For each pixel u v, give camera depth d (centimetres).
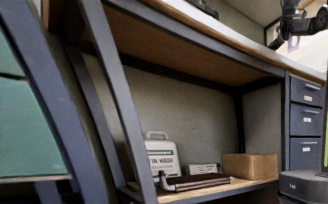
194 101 135.1
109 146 104.2
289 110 122.9
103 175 110.2
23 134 57.2
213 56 100.2
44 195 62.2
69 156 61.9
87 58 102.6
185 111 132.0
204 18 77.8
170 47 94.6
